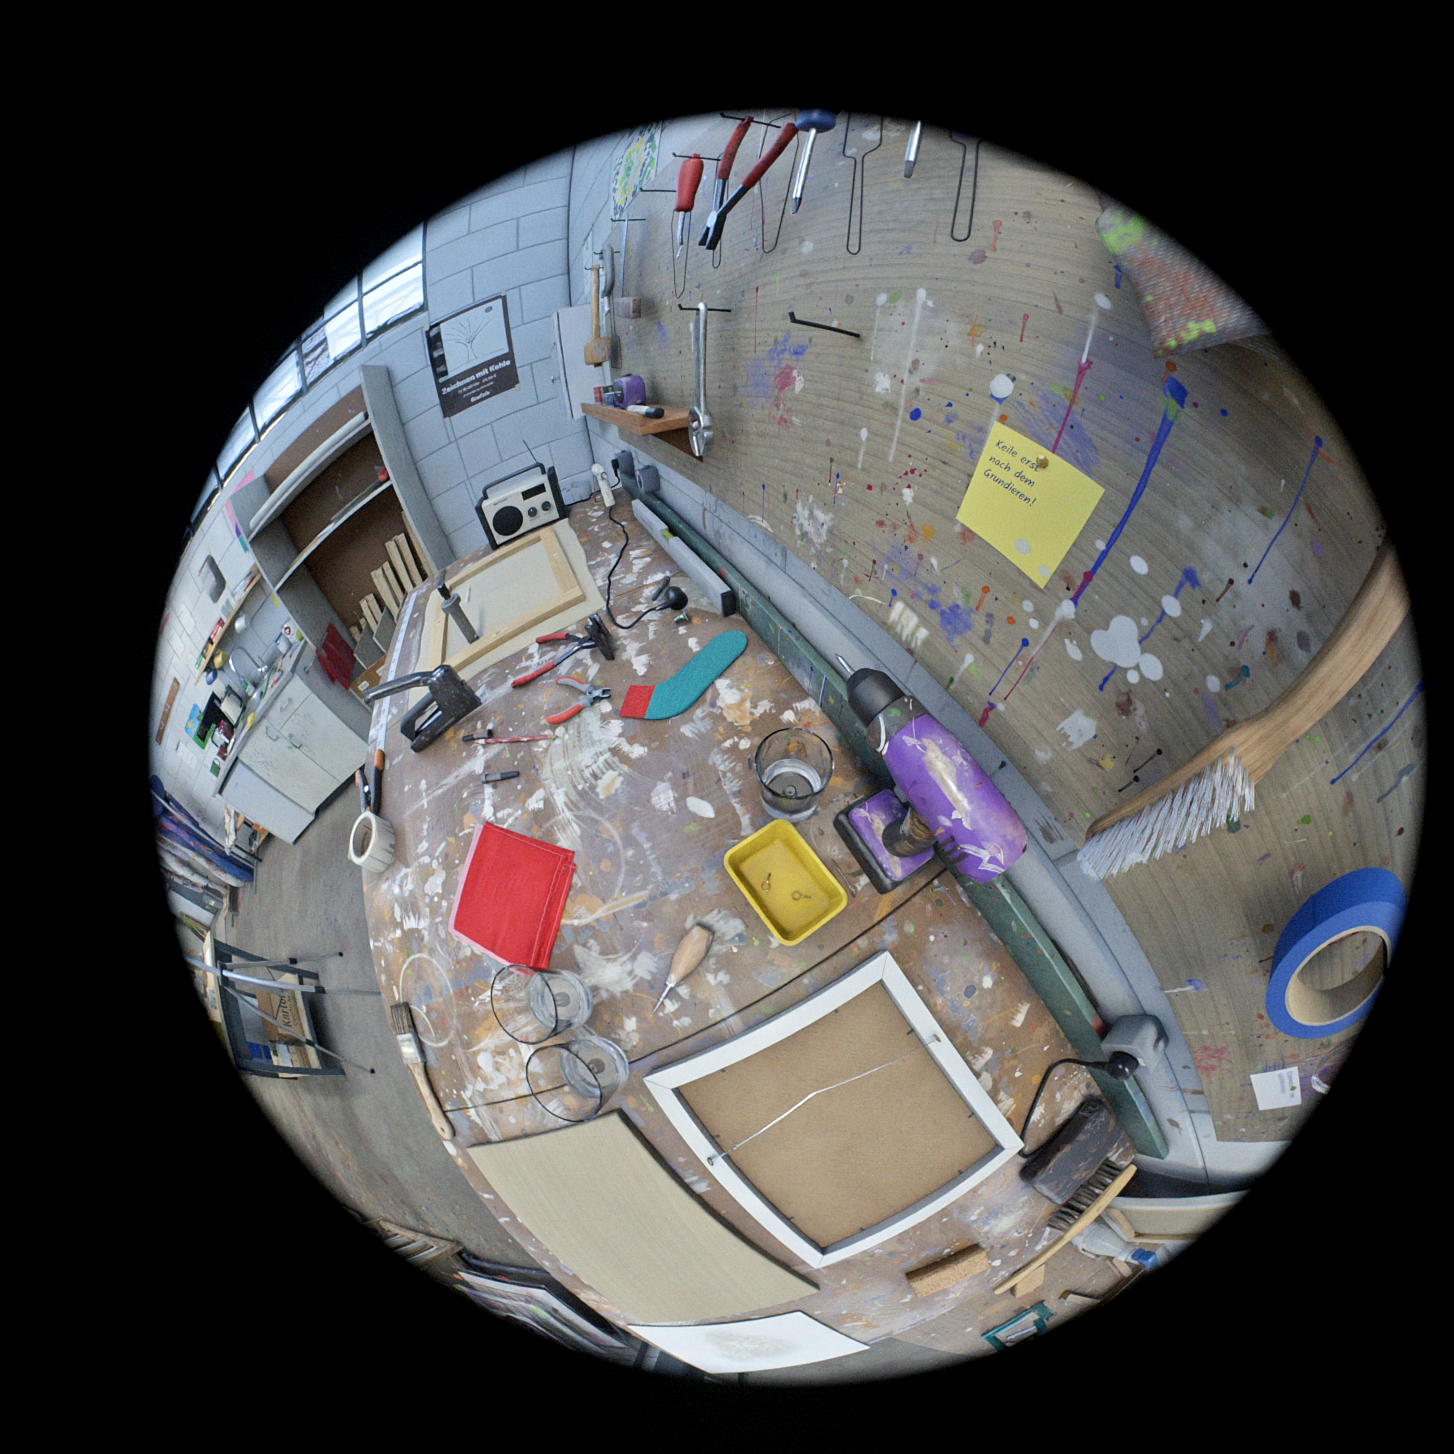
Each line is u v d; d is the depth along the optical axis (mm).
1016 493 156
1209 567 79
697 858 421
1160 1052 157
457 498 1114
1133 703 152
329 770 998
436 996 271
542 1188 144
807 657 501
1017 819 231
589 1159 193
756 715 530
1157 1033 171
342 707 978
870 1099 274
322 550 610
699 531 692
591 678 553
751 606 580
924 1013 313
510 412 954
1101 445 95
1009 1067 287
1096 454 101
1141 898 176
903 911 399
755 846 408
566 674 556
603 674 558
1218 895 112
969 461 168
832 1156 233
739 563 607
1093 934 265
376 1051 528
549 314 609
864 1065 297
